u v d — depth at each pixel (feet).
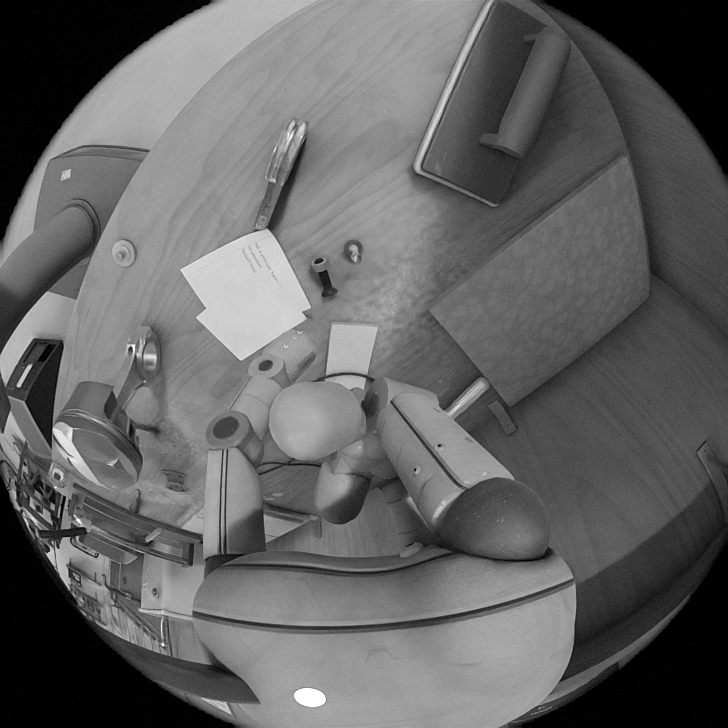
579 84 0.639
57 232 1.304
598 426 1.303
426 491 0.211
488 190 0.843
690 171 0.586
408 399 0.314
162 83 1.740
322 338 1.161
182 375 1.126
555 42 0.378
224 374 1.170
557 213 0.950
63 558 4.777
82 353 0.930
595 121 0.741
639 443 1.109
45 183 1.203
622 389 1.297
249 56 0.508
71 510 1.368
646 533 0.867
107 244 0.726
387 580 0.169
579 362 1.547
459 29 0.526
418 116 0.720
